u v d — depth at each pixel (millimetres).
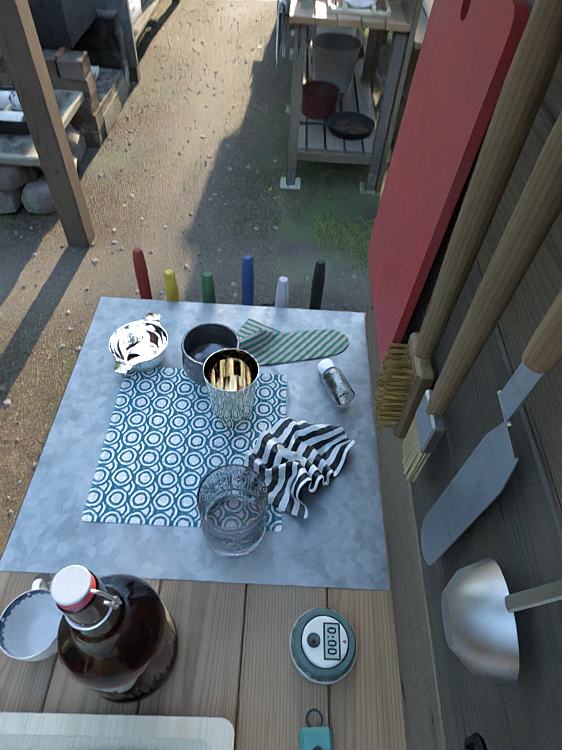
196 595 611
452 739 407
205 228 2486
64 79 2638
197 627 589
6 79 2647
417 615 515
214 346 832
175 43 3967
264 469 682
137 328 842
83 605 371
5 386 1833
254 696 549
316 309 1004
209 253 2368
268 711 542
